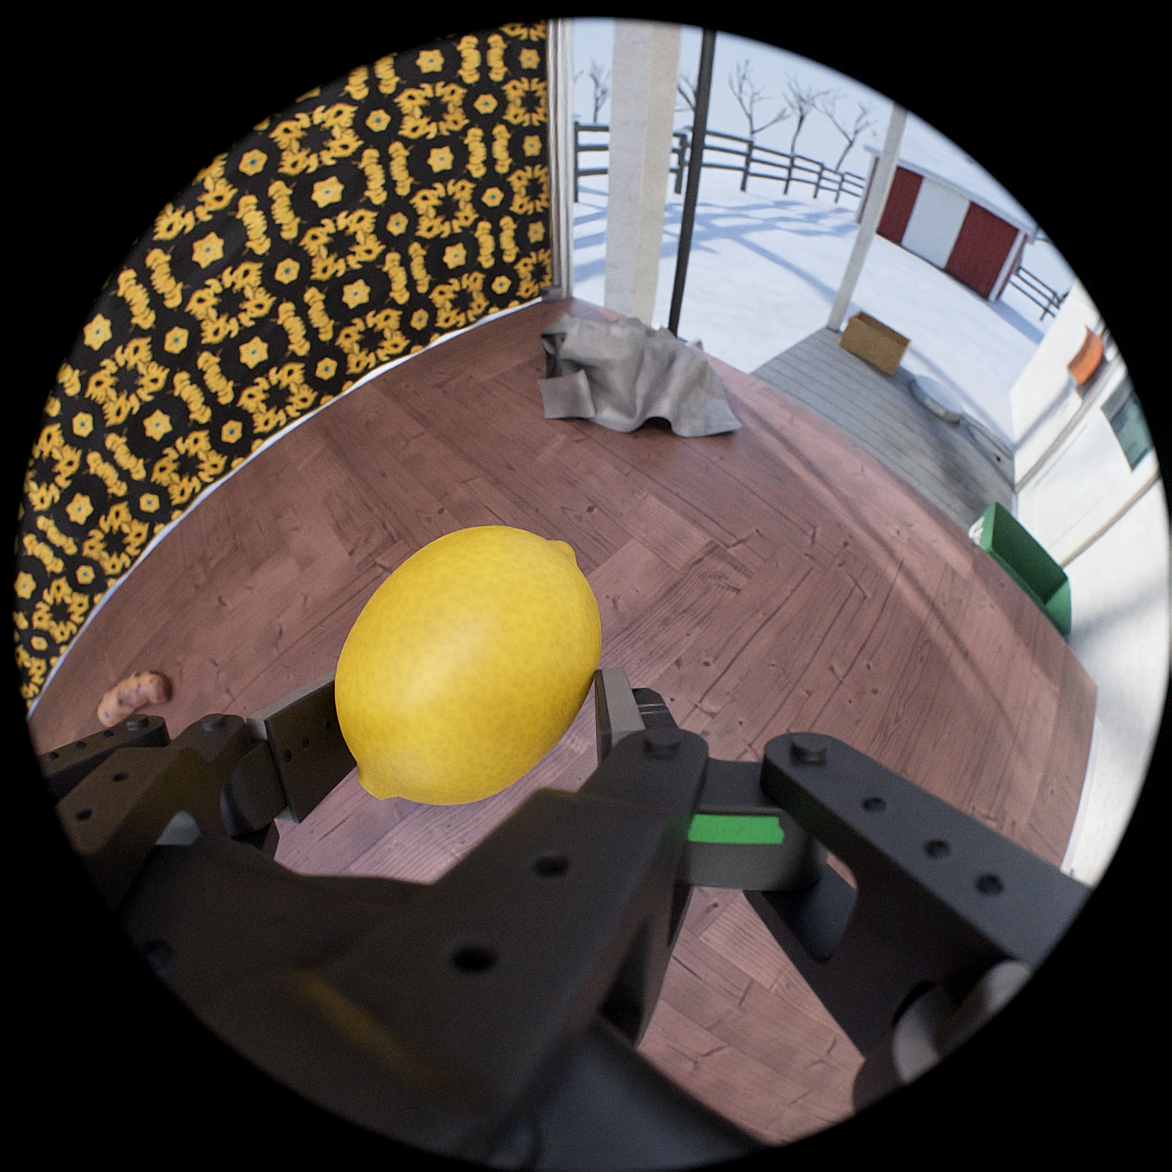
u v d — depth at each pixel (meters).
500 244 0.533
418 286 0.497
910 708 0.320
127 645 0.325
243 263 0.282
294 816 0.061
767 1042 0.187
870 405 1.771
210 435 0.399
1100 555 0.695
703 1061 0.183
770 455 0.467
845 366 1.954
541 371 0.540
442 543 0.083
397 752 0.066
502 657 0.071
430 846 0.268
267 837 0.051
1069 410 1.129
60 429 0.196
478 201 0.448
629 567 0.386
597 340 0.417
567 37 0.227
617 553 0.393
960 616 0.367
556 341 0.508
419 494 0.427
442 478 0.438
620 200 0.606
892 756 0.300
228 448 0.435
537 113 0.359
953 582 0.389
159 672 0.314
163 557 0.390
